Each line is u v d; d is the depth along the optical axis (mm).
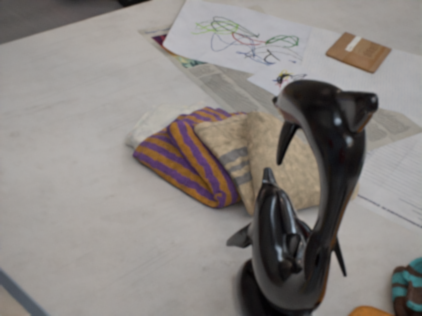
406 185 1027
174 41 1225
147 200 914
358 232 932
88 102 1059
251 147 925
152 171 960
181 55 1202
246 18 1344
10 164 925
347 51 1303
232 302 806
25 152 948
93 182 924
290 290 708
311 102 644
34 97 1046
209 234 885
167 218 895
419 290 841
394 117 1162
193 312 786
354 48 1317
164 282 813
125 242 851
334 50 1297
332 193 637
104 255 830
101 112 1045
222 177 918
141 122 1037
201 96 1120
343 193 634
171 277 820
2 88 1051
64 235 844
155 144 957
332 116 624
